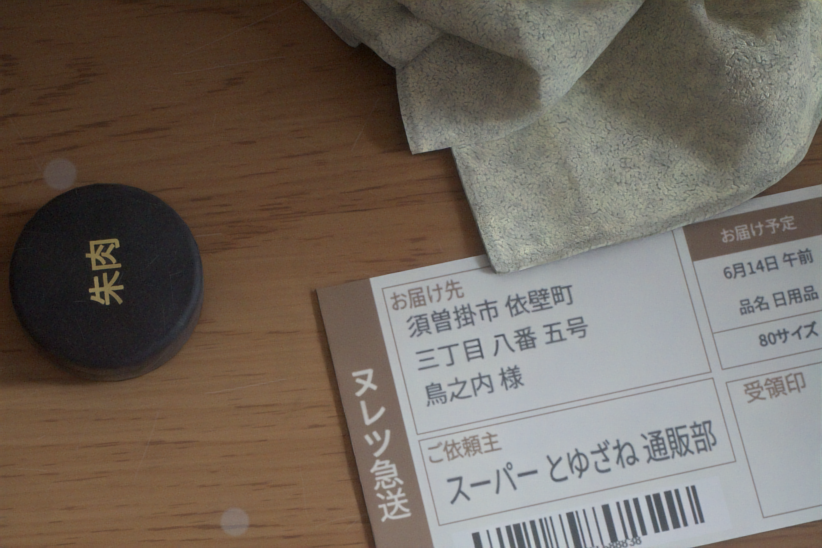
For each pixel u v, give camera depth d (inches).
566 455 20.44
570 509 20.32
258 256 20.92
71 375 20.60
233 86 21.33
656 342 20.73
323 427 20.52
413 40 20.79
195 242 20.28
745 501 20.36
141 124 21.22
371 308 20.76
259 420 20.52
